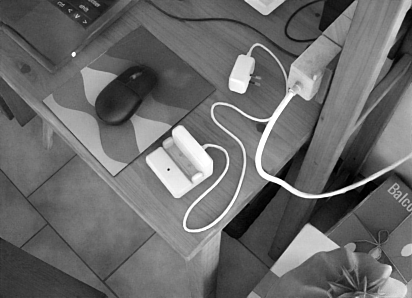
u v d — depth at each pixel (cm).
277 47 88.6
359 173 145.2
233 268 143.8
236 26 91.7
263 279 94.2
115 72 89.1
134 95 82.5
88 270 147.3
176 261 146.4
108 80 88.5
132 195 78.8
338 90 69.1
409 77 98.0
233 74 83.2
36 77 90.5
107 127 84.3
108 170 80.7
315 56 70.7
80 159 164.2
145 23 93.8
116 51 91.1
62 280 103.1
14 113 164.0
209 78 87.2
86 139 83.6
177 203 77.5
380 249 118.7
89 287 102.0
